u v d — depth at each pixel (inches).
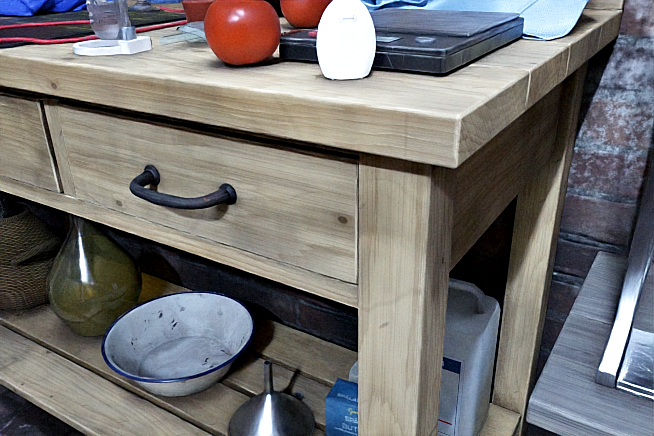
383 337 19.95
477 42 19.93
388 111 15.30
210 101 18.59
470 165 21.90
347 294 20.54
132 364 46.94
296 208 20.12
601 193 36.31
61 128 26.12
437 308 19.94
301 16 27.47
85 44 24.21
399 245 18.17
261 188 20.67
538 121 29.52
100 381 46.17
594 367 27.36
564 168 34.50
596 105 34.66
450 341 35.71
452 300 37.85
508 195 27.69
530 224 36.47
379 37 20.06
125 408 43.44
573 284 39.55
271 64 20.69
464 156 15.18
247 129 18.20
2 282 52.66
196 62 21.31
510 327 39.98
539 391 26.00
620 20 32.00
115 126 23.78
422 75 18.51
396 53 18.64
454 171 18.38
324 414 42.40
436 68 18.10
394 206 17.73
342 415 34.87
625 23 32.38
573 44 23.35
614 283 33.81
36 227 54.53
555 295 40.52
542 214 35.82
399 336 19.55
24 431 51.43
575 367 27.38
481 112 15.57
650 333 29.18
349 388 35.58
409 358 19.67
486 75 18.27
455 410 37.56
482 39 20.24
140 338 48.86
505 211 40.13
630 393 25.68
